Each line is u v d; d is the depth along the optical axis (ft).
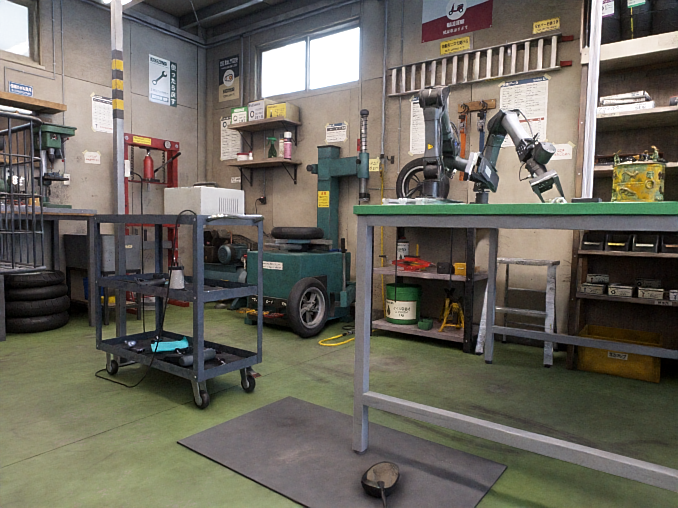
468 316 9.385
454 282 11.057
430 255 11.384
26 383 7.234
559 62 9.532
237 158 14.360
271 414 6.158
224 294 6.456
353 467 4.846
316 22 13.073
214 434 5.545
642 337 8.734
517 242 10.176
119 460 4.954
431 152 5.736
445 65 10.812
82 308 12.976
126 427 5.751
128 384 7.272
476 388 7.374
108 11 13.031
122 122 8.056
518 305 10.224
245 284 7.223
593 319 9.351
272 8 14.034
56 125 11.309
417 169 10.801
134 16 13.621
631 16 7.549
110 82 13.277
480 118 10.258
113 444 5.307
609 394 7.212
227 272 14.035
